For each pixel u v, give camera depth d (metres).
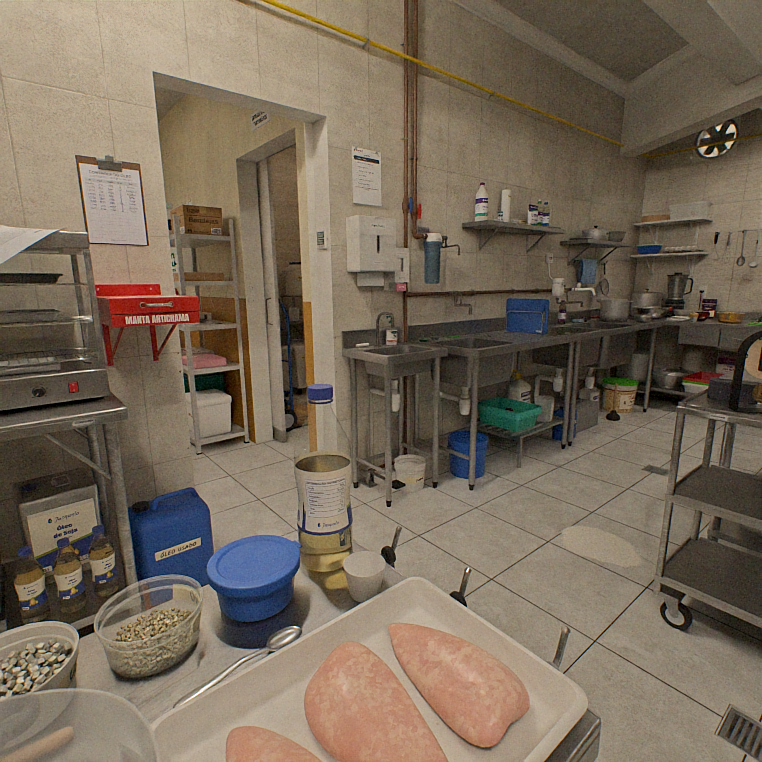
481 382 2.740
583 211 4.164
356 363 2.774
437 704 0.394
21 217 1.679
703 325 4.050
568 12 3.074
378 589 0.546
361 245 2.509
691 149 4.483
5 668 0.422
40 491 1.629
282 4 2.115
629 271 4.960
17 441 1.775
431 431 3.308
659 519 2.431
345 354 2.656
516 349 2.786
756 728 1.312
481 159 3.196
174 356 2.096
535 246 3.772
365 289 2.730
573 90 3.769
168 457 2.150
